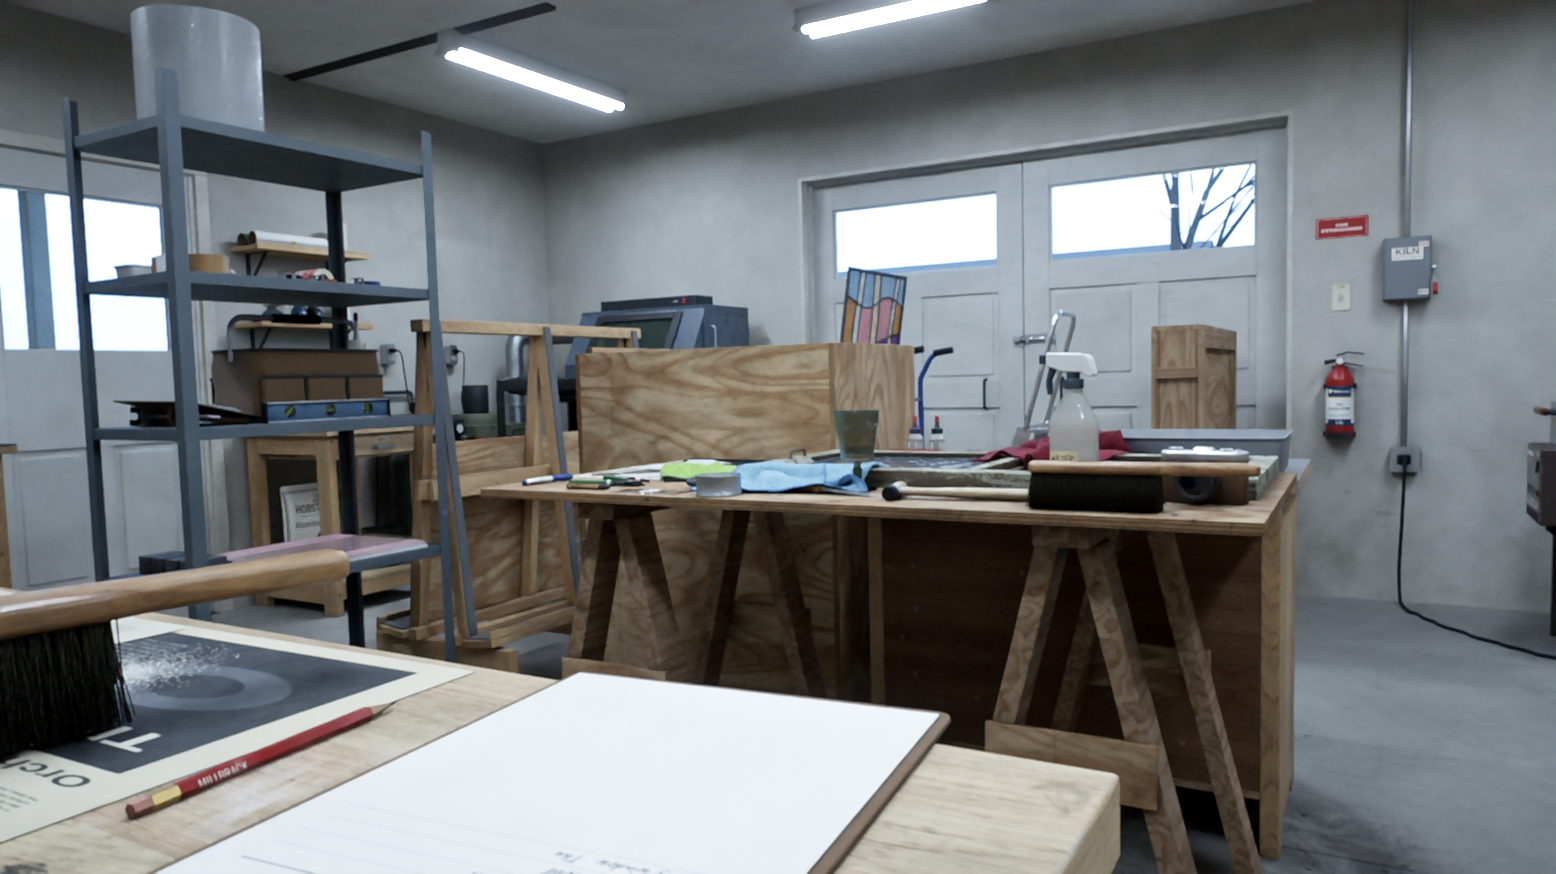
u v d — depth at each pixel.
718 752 0.469
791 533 2.666
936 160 5.330
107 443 4.391
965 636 2.456
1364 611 4.254
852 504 1.715
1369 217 4.374
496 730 0.507
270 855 0.377
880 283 2.796
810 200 5.807
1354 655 3.619
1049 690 2.361
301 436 4.691
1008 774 0.444
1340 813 2.353
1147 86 4.786
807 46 4.852
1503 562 4.219
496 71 4.798
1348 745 2.770
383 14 4.290
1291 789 2.483
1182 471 1.498
